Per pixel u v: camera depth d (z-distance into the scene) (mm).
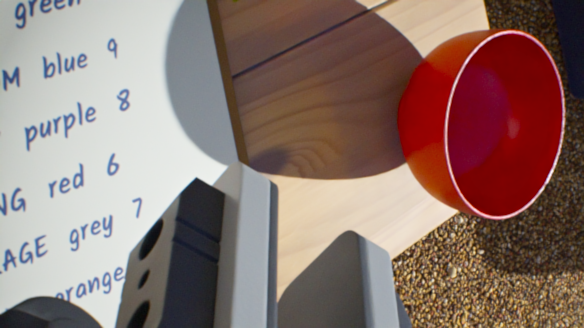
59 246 454
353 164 585
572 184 2065
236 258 115
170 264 112
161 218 124
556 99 607
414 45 602
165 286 109
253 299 112
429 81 545
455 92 618
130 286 121
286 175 551
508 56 605
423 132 546
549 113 615
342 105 570
